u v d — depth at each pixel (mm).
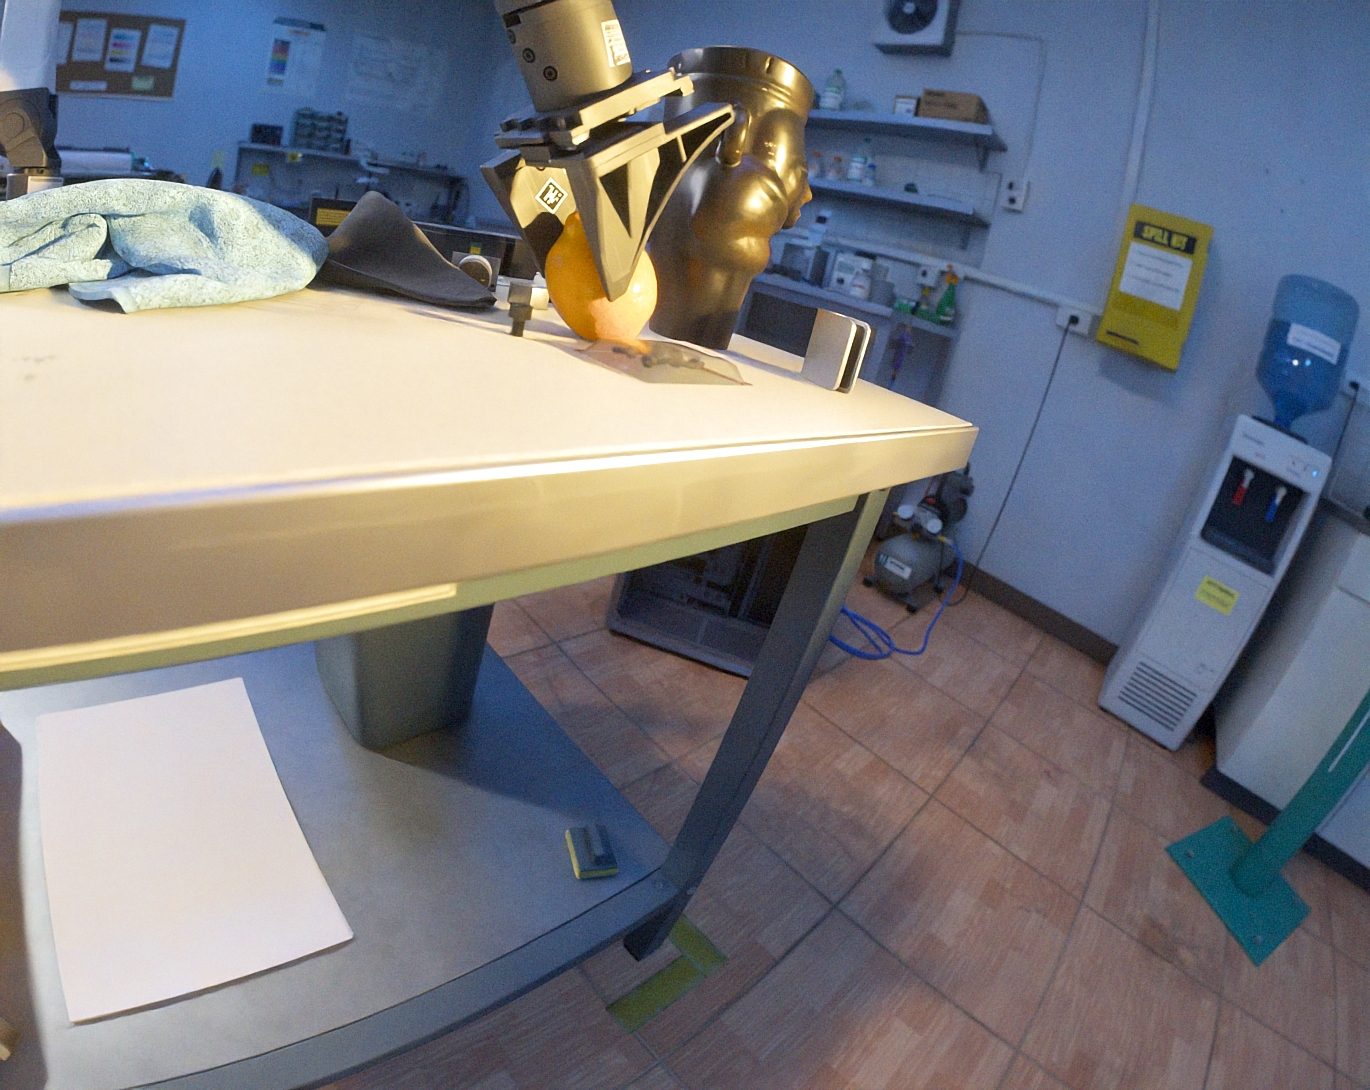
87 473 104
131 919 393
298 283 327
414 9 3969
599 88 271
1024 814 1010
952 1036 569
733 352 456
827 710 1288
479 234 644
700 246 399
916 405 431
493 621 1379
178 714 651
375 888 529
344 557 138
